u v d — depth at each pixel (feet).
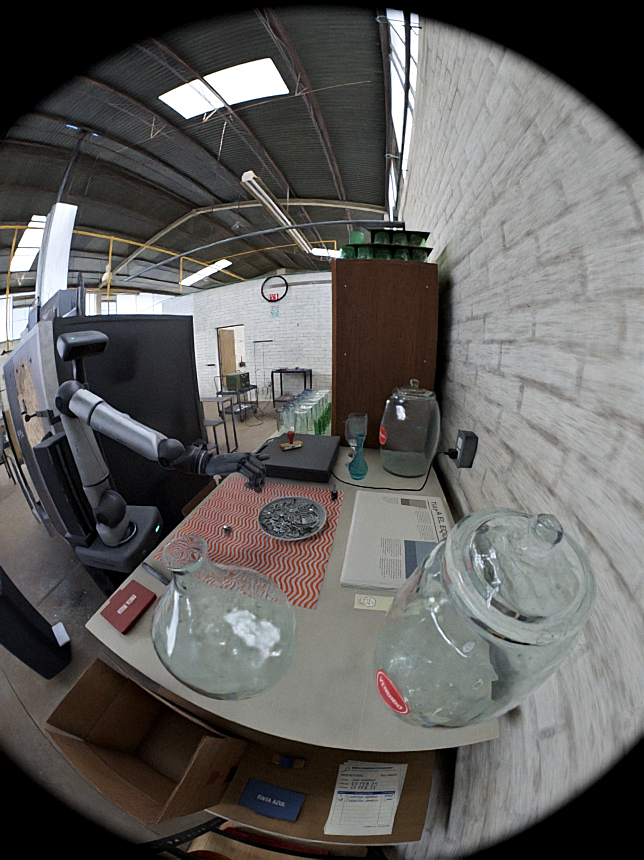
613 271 0.352
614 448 0.558
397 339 3.183
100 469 1.763
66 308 5.144
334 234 20.513
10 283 7.948
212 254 26.079
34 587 2.959
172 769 0.501
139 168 6.853
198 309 19.086
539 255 0.884
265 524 2.191
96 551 1.771
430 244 3.496
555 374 0.995
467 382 2.540
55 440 1.547
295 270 37.574
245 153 7.735
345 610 1.411
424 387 3.342
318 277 16.256
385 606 1.414
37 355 1.959
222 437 13.004
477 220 1.559
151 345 4.125
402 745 0.541
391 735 0.609
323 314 17.340
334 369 3.549
